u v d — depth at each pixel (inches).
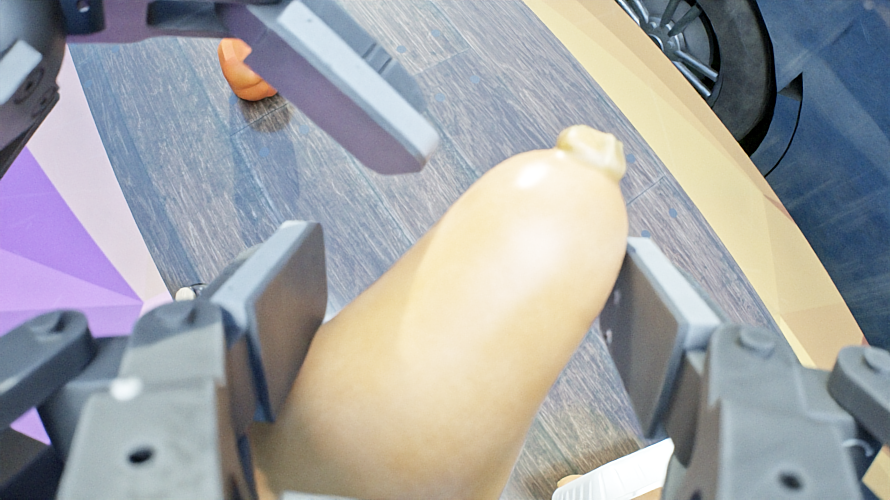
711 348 2.27
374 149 3.73
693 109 24.24
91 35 2.83
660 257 3.43
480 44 23.46
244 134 20.62
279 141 20.73
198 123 20.49
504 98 22.73
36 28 2.05
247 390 2.66
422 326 3.20
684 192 22.66
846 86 28.45
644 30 44.58
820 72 29.69
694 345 2.62
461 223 3.32
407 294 3.33
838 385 2.09
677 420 2.61
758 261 22.27
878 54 25.26
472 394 3.14
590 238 3.11
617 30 25.04
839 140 31.33
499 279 3.10
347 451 3.15
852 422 1.97
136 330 2.18
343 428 3.19
